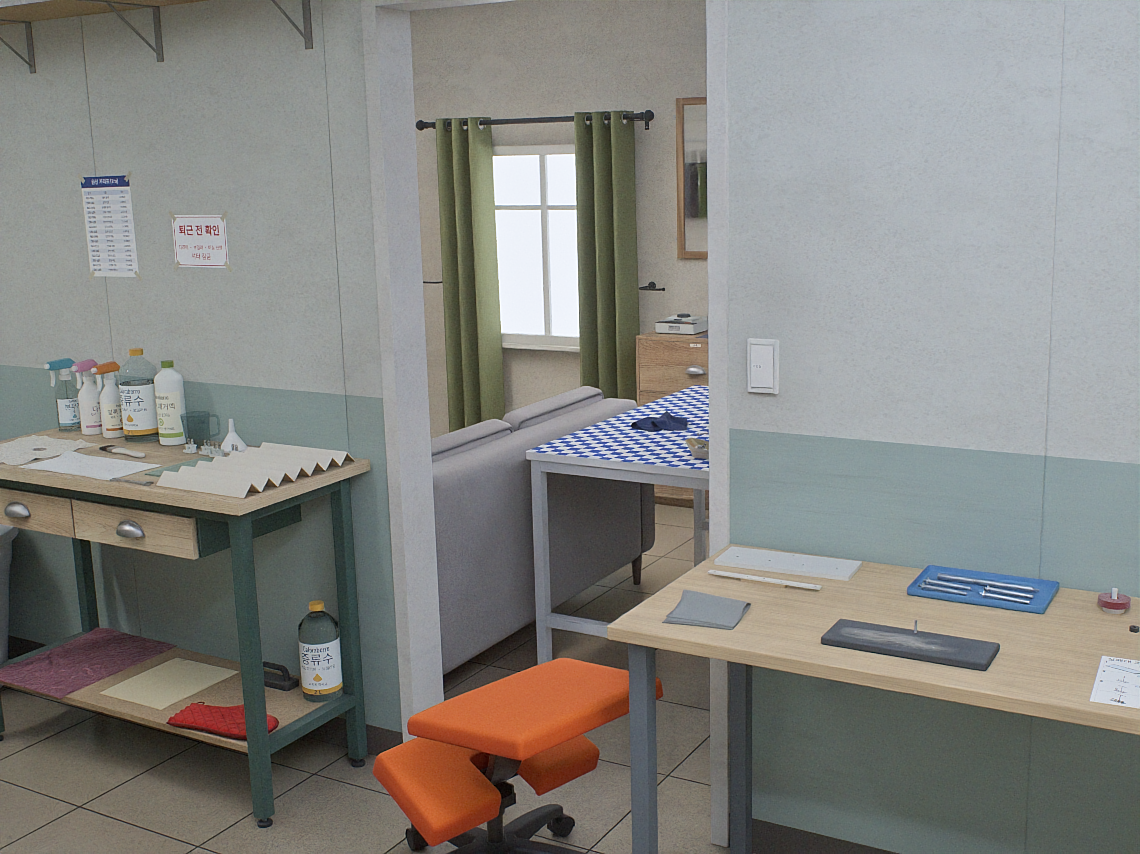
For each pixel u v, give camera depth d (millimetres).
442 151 6684
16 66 3947
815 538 2924
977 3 2538
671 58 6191
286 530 3742
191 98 3613
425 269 7143
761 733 3088
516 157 6694
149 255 3811
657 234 6402
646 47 6244
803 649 2369
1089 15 2442
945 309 2682
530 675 2906
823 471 2884
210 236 3674
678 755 3681
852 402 2821
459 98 6826
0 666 3879
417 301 3480
